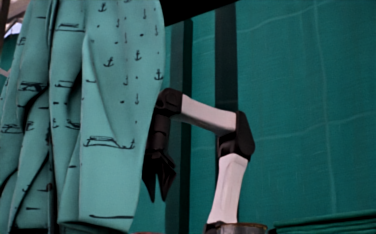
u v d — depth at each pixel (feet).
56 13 4.242
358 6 6.805
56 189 3.876
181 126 7.574
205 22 8.175
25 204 3.878
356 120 6.414
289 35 7.394
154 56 3.694
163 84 8.495
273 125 7.136
